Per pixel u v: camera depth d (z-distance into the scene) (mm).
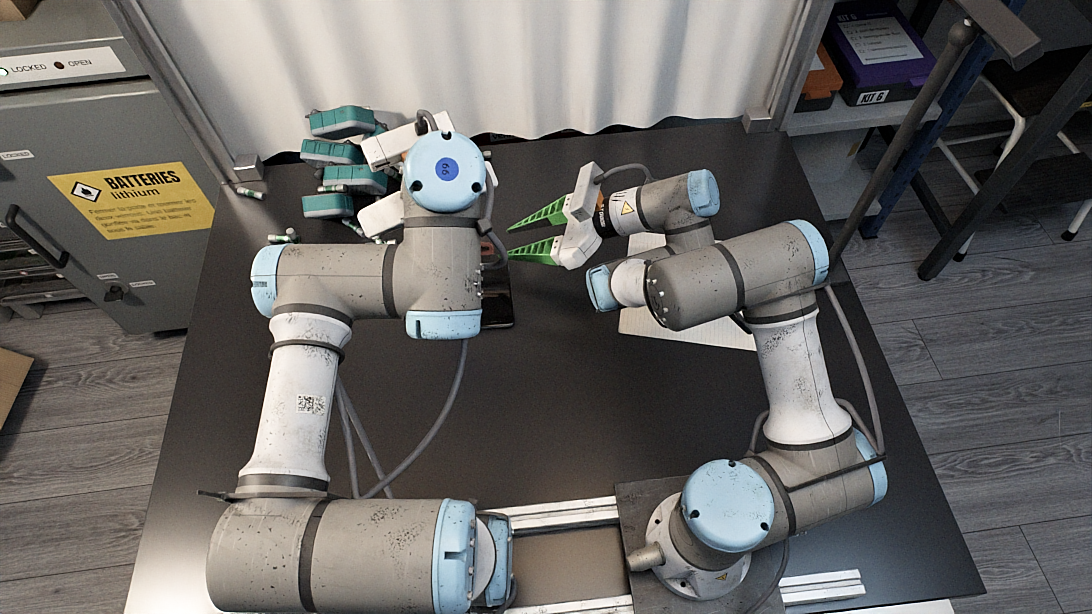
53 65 1116
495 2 1046
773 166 1214
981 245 1969
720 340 1018
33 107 1137
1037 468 1600
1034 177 1807
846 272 1080
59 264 1421
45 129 1177
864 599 814
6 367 1707
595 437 939
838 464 661
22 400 1785
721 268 630
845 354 998
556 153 1249
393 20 1042
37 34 1099
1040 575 1470
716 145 1248
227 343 1043
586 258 920
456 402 975
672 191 847
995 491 1573
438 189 488
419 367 1009
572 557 851
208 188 1347
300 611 427
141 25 950
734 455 918
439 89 1165
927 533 854
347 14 1040
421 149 483
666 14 1075
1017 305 1852
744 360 998
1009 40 634
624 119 1275
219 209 1198
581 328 1038
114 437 1718
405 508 439
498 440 941
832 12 1657
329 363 501
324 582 414
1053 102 1380
